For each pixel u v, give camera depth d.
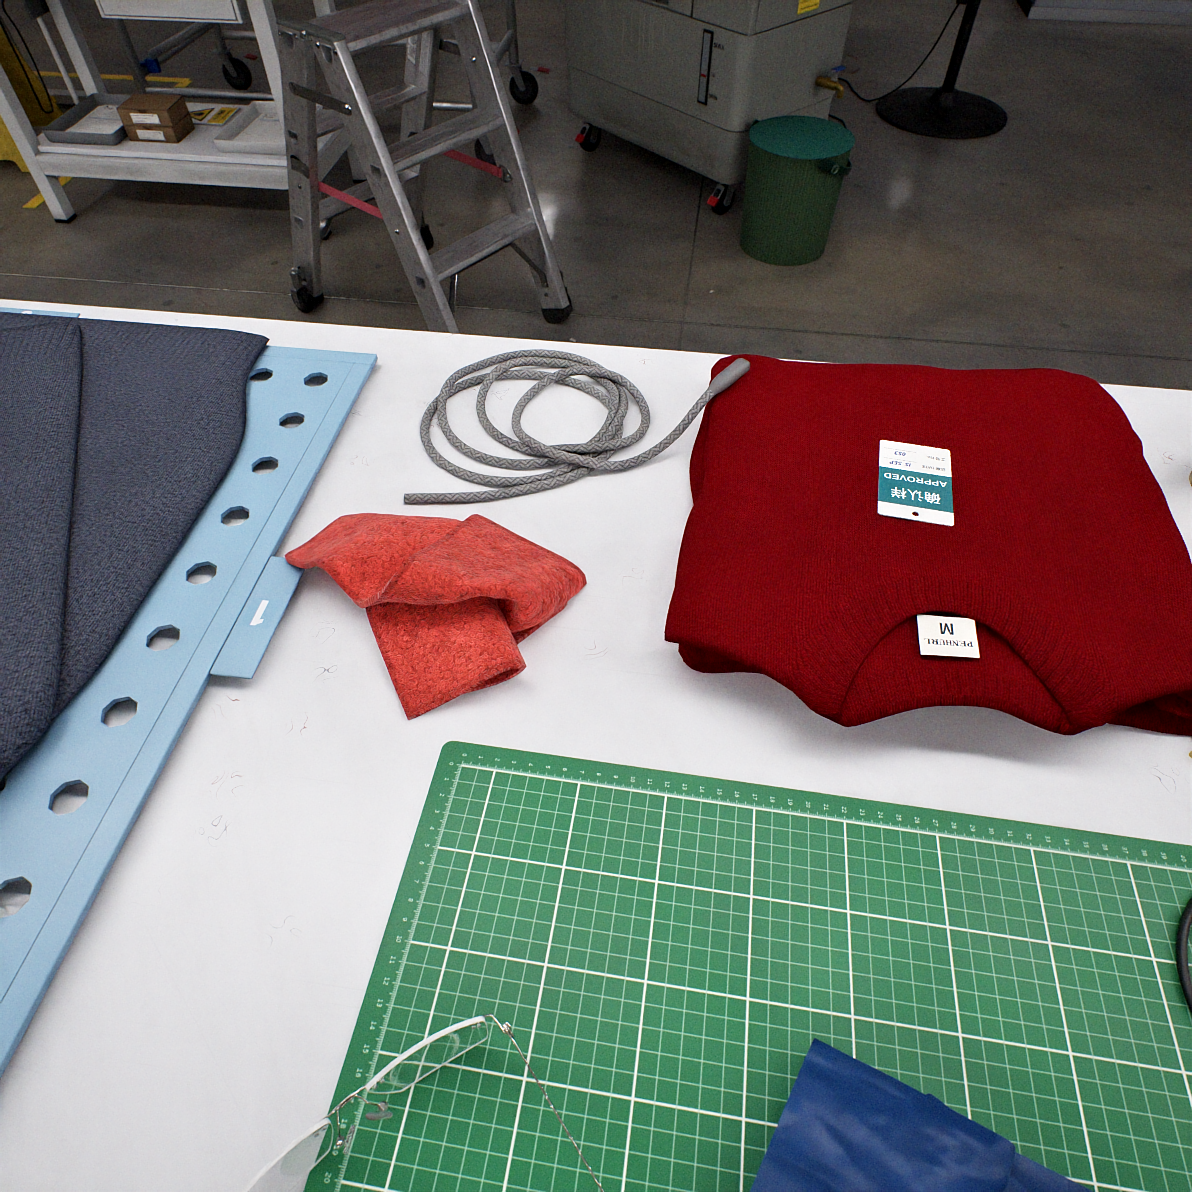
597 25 2.718
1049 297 2.467
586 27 2.759
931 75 3.664
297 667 0.519
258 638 0.518
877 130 3.272
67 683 0.488
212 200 2.895
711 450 0.601
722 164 2.627
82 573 0.541
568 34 2.838
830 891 0.424
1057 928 0.412
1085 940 0.408
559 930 0.412
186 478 0.602
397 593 0.492
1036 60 3.786
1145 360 2.257
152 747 0.468
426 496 0.609
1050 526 0.540
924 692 0.464
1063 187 2.942
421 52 2.073
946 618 0.494
